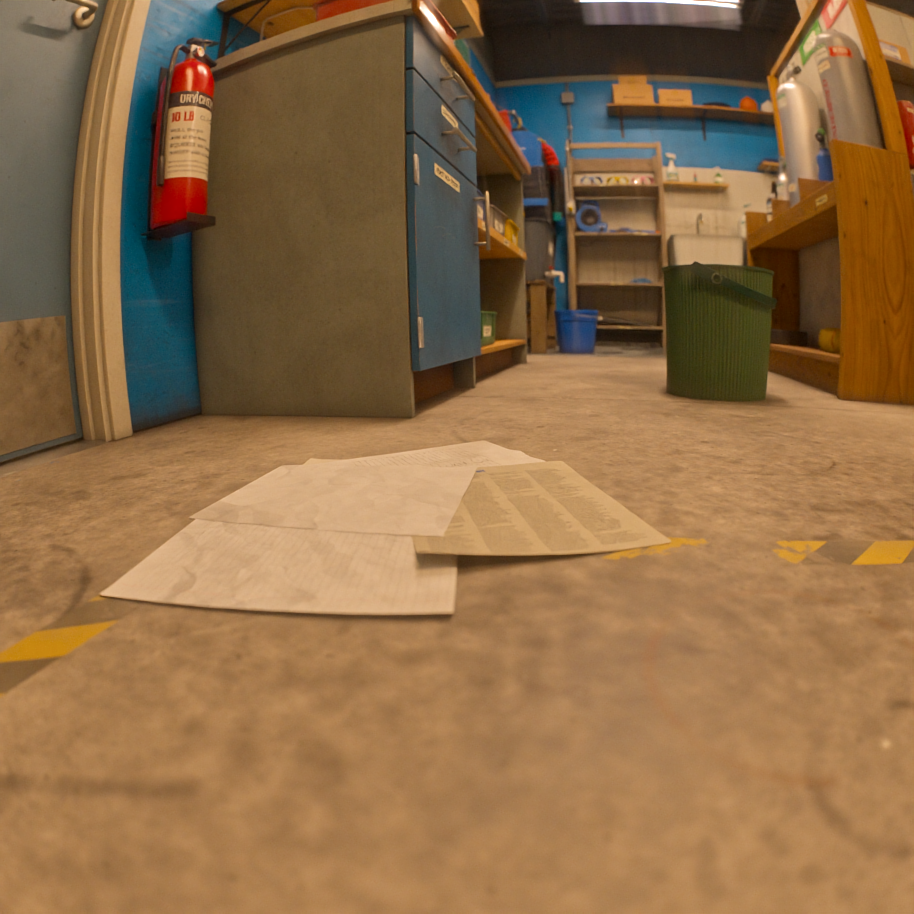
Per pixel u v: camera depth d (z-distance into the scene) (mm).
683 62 3657
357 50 892
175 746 199
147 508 535
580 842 157
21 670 226
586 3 3487
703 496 537
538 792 186
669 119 3733
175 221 908
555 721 230
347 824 168
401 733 225
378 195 960
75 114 744
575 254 4222
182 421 1124
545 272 3032
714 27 3465
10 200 656
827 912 93
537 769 199
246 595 353
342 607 338
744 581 348
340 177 972
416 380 1226
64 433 876
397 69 884
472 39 3309
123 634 288
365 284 1011
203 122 890
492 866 149
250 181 1027
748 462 660
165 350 1072
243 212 1049
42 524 470
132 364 978
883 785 141
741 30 3335
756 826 147
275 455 774
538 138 3493
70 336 872
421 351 1026
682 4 3196
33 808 133
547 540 445
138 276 963
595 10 3596
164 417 1084
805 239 1806
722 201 3792
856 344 1185
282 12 1051
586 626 312
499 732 224
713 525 457
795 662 246
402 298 997
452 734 224
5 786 137
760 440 784
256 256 1064
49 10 544
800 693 220
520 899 133
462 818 173
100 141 774
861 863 108
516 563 406
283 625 318
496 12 3740
